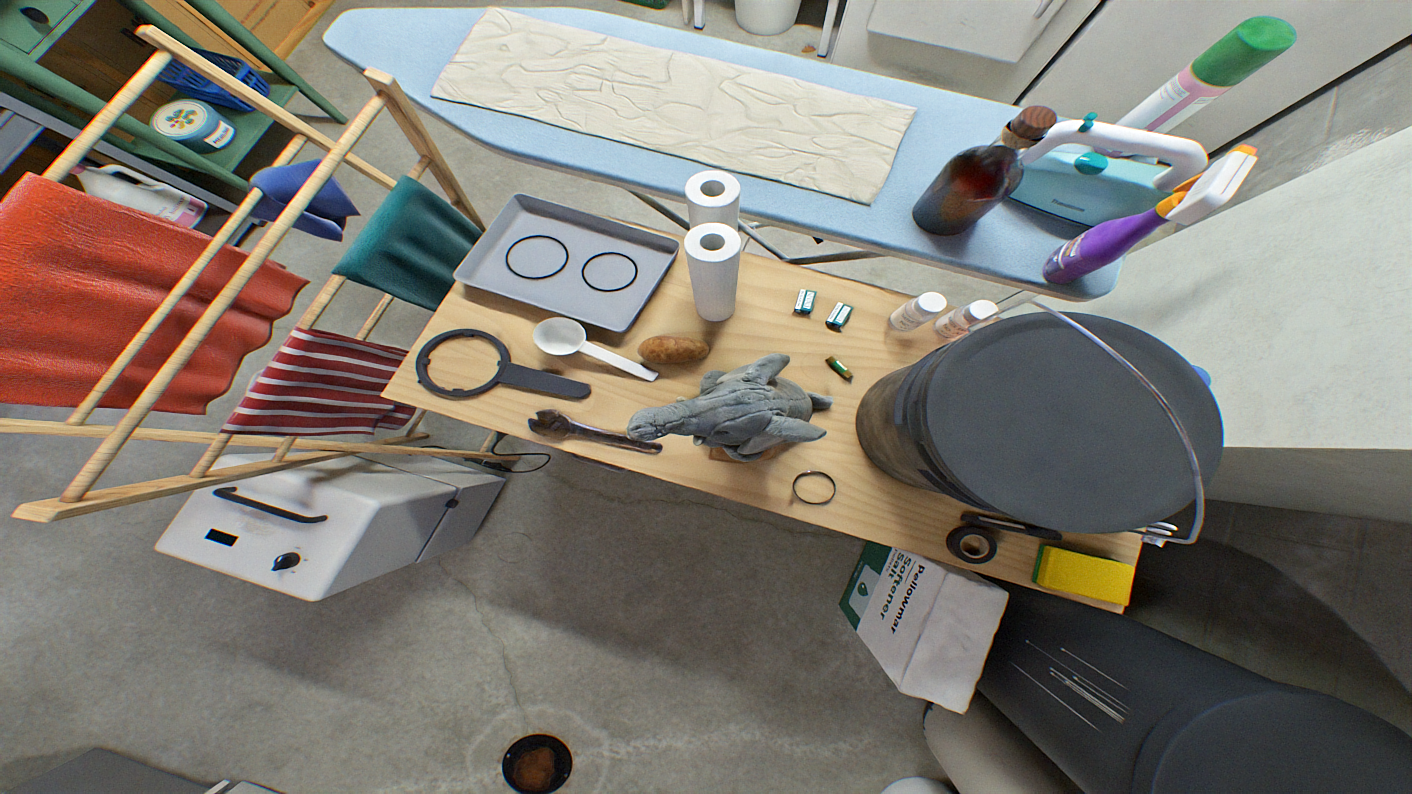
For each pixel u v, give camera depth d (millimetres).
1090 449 422
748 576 1386
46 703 1319
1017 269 661
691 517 1424
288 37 1788
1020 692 856
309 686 1326
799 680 1324
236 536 867
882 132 703
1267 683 629
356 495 893
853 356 715
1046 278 653
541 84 728
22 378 584
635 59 735
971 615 927
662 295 738
